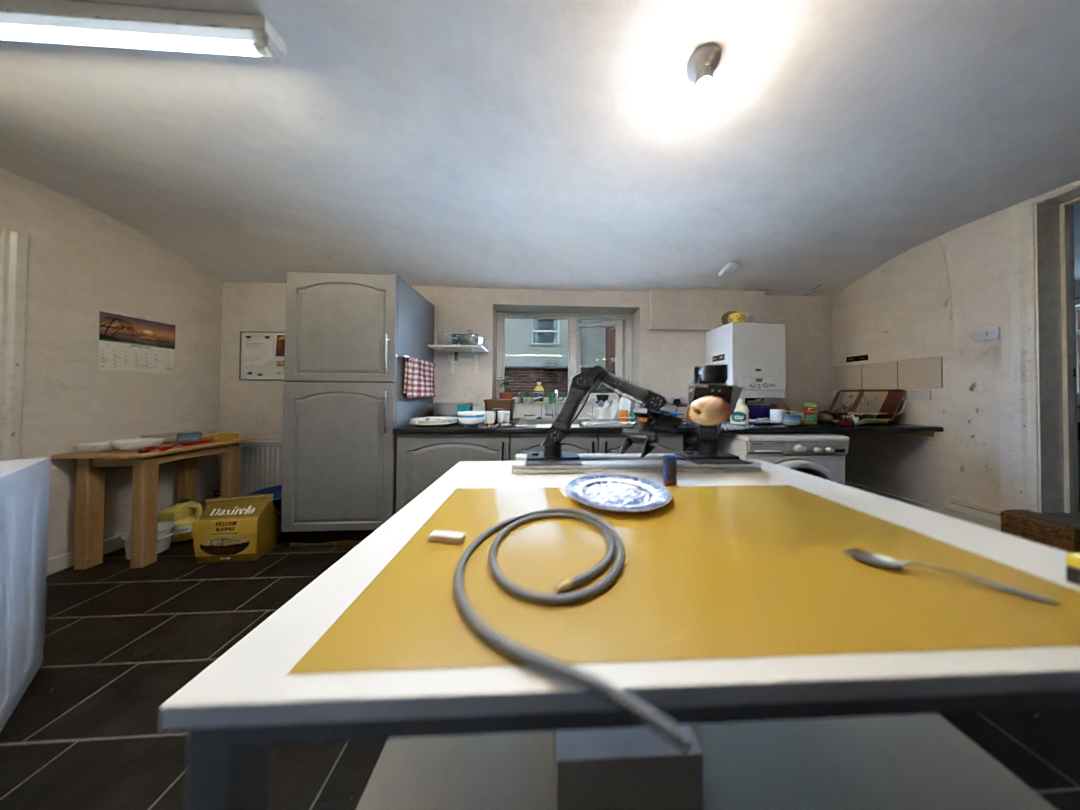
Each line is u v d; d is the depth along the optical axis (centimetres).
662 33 72.6
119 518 150.3
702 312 212.7
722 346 196.9
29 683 80.1
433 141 104.2
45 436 127.6
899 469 181.0
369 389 149.7
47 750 65.5
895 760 51.5
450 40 74.5
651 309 210.6
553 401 214.7
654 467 91.0
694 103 78.9
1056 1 66.0
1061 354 131.4
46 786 59.5
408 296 165.0
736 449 157.2
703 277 200.5
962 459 154.1
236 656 26.8
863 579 38.3
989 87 84.5
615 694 23.0
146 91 87.2
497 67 80.6
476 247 171.8
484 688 24.0
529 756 51.9
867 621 31.2
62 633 97.3
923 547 46.4
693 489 74.4
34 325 124.6
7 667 71.4
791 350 221.0
